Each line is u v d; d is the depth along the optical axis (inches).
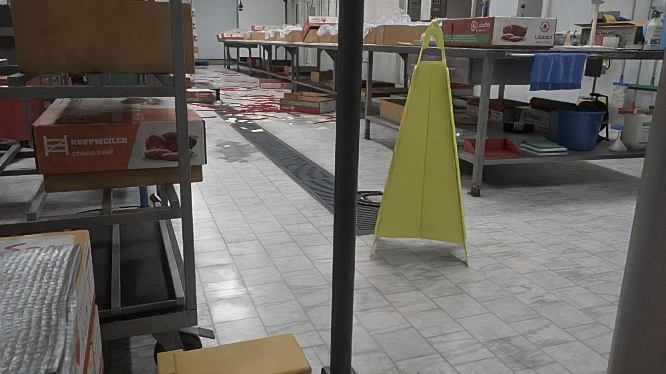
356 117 26.72
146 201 104.84
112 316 51.44
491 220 107.50
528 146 132.42
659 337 3.59
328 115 251.59
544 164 159.04
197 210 109.77
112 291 53.23
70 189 51.81
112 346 61.16
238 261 85.04
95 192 120.88
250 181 133.03
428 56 139.69
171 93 47.19
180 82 47.23
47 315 27.79
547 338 64.77
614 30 141.41
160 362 28.34
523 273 82.94
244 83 421.66
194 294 52.76
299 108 261.27
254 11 721.75
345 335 29.80
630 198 125.30
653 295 3.59
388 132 209.71
